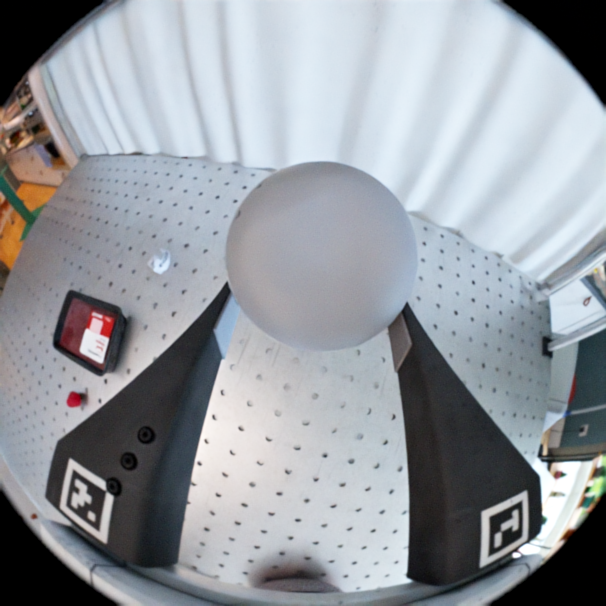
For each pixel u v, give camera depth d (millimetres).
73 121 479
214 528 324
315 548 321
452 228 873
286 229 72
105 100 422
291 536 340
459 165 428
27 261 490
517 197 399
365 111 398
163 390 59
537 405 436
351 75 339
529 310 536
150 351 445
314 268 74
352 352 473
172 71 366
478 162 393
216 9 206
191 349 72
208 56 328
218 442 397
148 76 363
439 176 489
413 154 461
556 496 600
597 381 817
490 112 278
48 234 532
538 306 544
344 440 413
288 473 389
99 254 514
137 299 486
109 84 371
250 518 343
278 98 419
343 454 403
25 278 468
